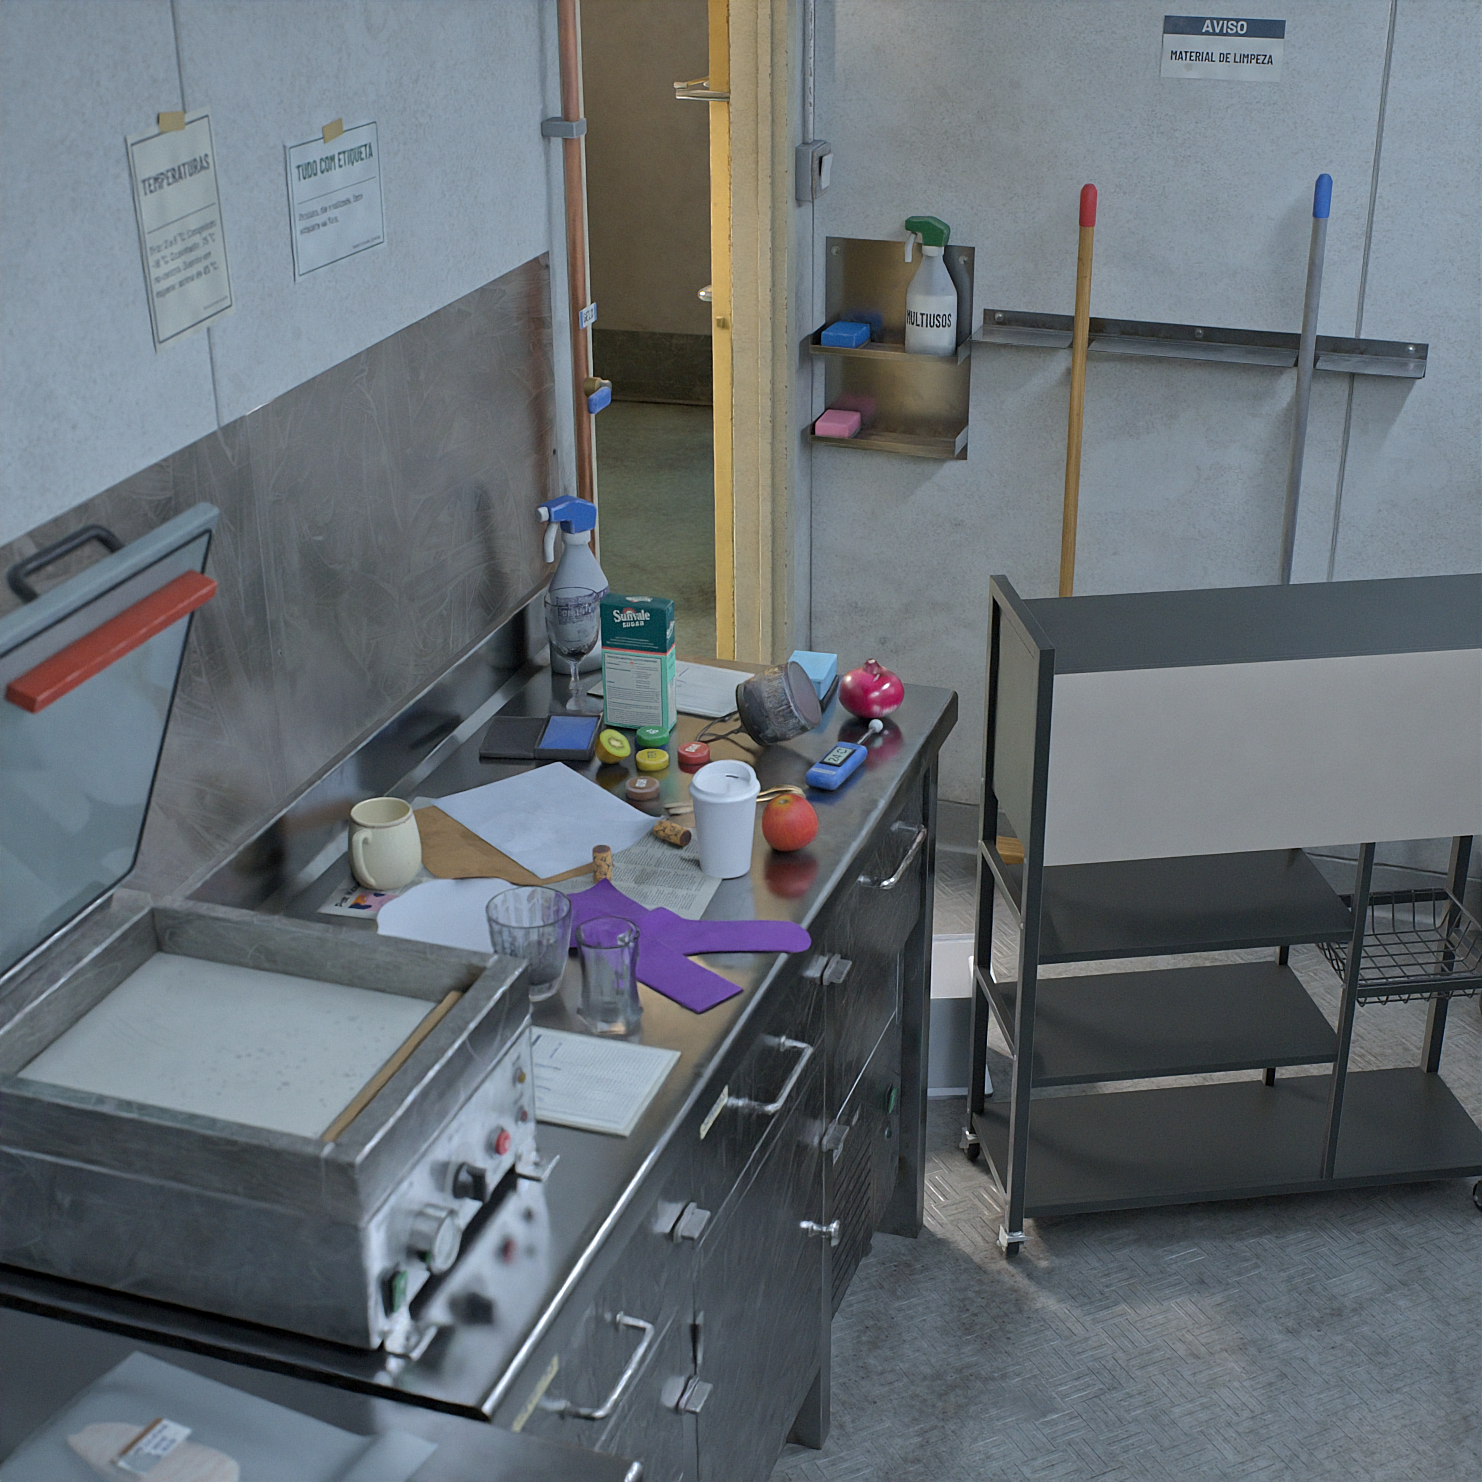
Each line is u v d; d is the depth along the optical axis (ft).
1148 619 10.384
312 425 8.285
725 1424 8.449
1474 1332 10.687
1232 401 13.266
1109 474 13.691
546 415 10.273
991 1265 11.151
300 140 7.933
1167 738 10.021
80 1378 6.069
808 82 13.056
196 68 7.283
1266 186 12.704
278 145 7.815
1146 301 13.189
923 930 10.575
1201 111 12.651
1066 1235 11.363
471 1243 6.586
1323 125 12.473
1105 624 10.331
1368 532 13.324
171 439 7.438
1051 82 12.851
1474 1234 11.357
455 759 9.523
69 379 6.871
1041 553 14.043
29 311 6.642
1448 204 12.431
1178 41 12.529
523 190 9.730
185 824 7.831
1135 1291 10.968
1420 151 12.365
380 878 8.433
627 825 8.951
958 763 14.833
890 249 13.544
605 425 23.633
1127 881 11.048
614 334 24.072
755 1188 8.395
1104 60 12.708
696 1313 7.896
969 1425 10.134
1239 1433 10.081
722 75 13.860
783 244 13.153
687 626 18.641
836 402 14.058
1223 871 11.137
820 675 9.968
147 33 7.007
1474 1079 12.605
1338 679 10.019
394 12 8.456
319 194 8.106
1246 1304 10.877
